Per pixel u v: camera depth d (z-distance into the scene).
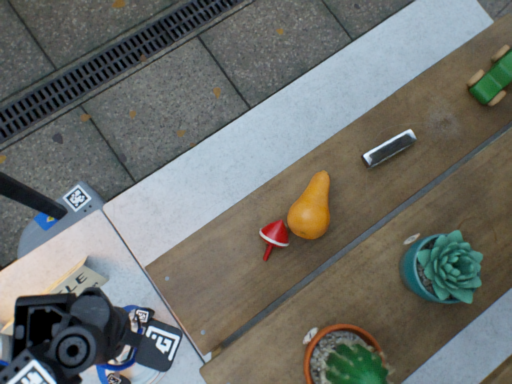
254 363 0.570
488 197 0.648
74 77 1.734
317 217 0.703
